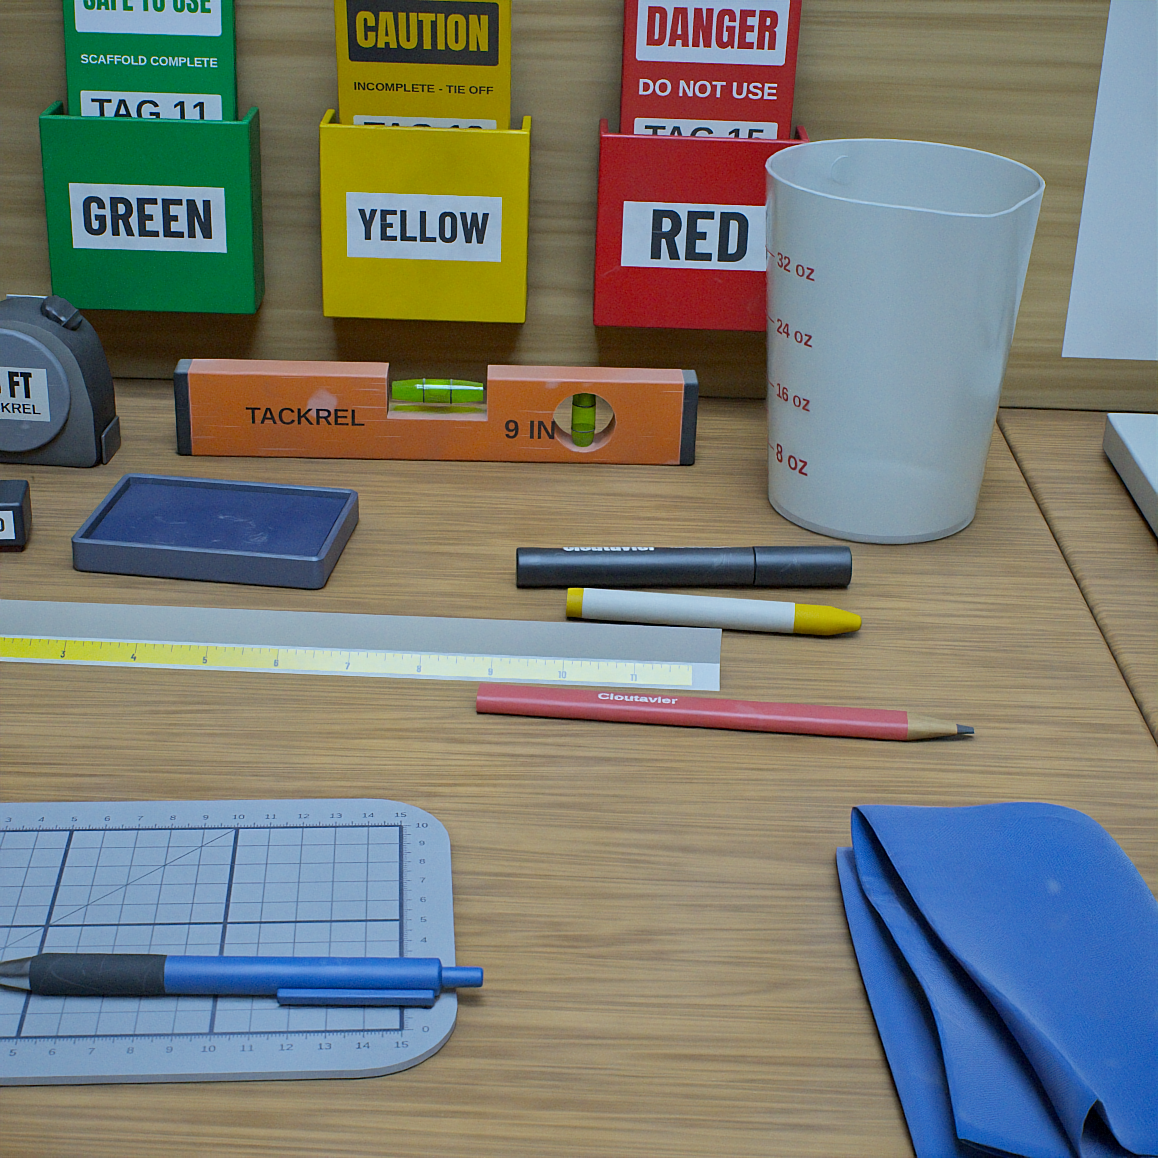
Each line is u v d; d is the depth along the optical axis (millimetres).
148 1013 538
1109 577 816
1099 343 973
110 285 931
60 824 620
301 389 886
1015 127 929
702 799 652
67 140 902
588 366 980
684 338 974
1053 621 778
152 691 704
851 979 568
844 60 917
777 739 689
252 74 921
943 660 745
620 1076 527
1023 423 971
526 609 772
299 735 680
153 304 935
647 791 655
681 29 879
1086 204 944
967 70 918
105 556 783
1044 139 932
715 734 690
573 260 958
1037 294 963
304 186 943
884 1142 507
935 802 655
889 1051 531
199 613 722
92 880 593
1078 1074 487
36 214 950
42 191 945
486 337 974
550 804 646
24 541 800
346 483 877
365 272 928
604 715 693
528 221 929
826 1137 508
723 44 882
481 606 773
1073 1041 529
